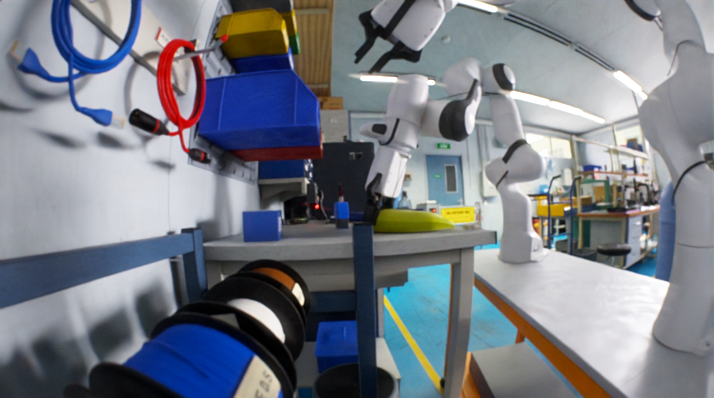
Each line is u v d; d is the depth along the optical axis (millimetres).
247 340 121
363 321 352
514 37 2280
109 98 180
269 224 437
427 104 560
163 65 208
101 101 167
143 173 268
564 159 5747
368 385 349
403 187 5146
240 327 143
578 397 593
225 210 583
